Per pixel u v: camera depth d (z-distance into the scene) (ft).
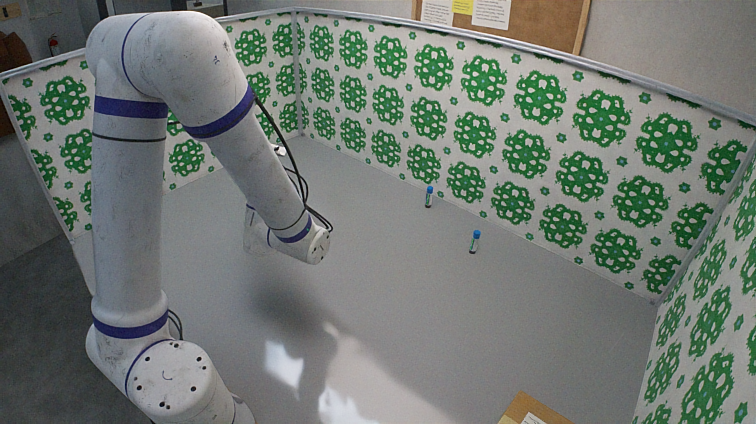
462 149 4.568
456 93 4.267
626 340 3.192
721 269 2.240
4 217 6.420
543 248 4.345
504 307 3.592
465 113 4.309
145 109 1.690
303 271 3.932
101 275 1.836
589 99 3.259
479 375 2.965
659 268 3.399
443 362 3.077
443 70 4.240
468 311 3.552
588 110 3.313
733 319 1.727
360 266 4.031
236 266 3.935
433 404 2.749
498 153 4.245
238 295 3.601
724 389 1.456
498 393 2.818
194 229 4.412
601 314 3.481
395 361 3.081
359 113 5.505
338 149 6.211
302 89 6.158
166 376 1.834
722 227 2.561
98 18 14.322
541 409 2.252
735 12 2.430
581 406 2.667
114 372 1.926
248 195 2.280
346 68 5.268
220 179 5.393
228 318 3.355
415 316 3.495
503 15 3.939
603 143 3.344
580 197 3.759
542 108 3.639
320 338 3.247
